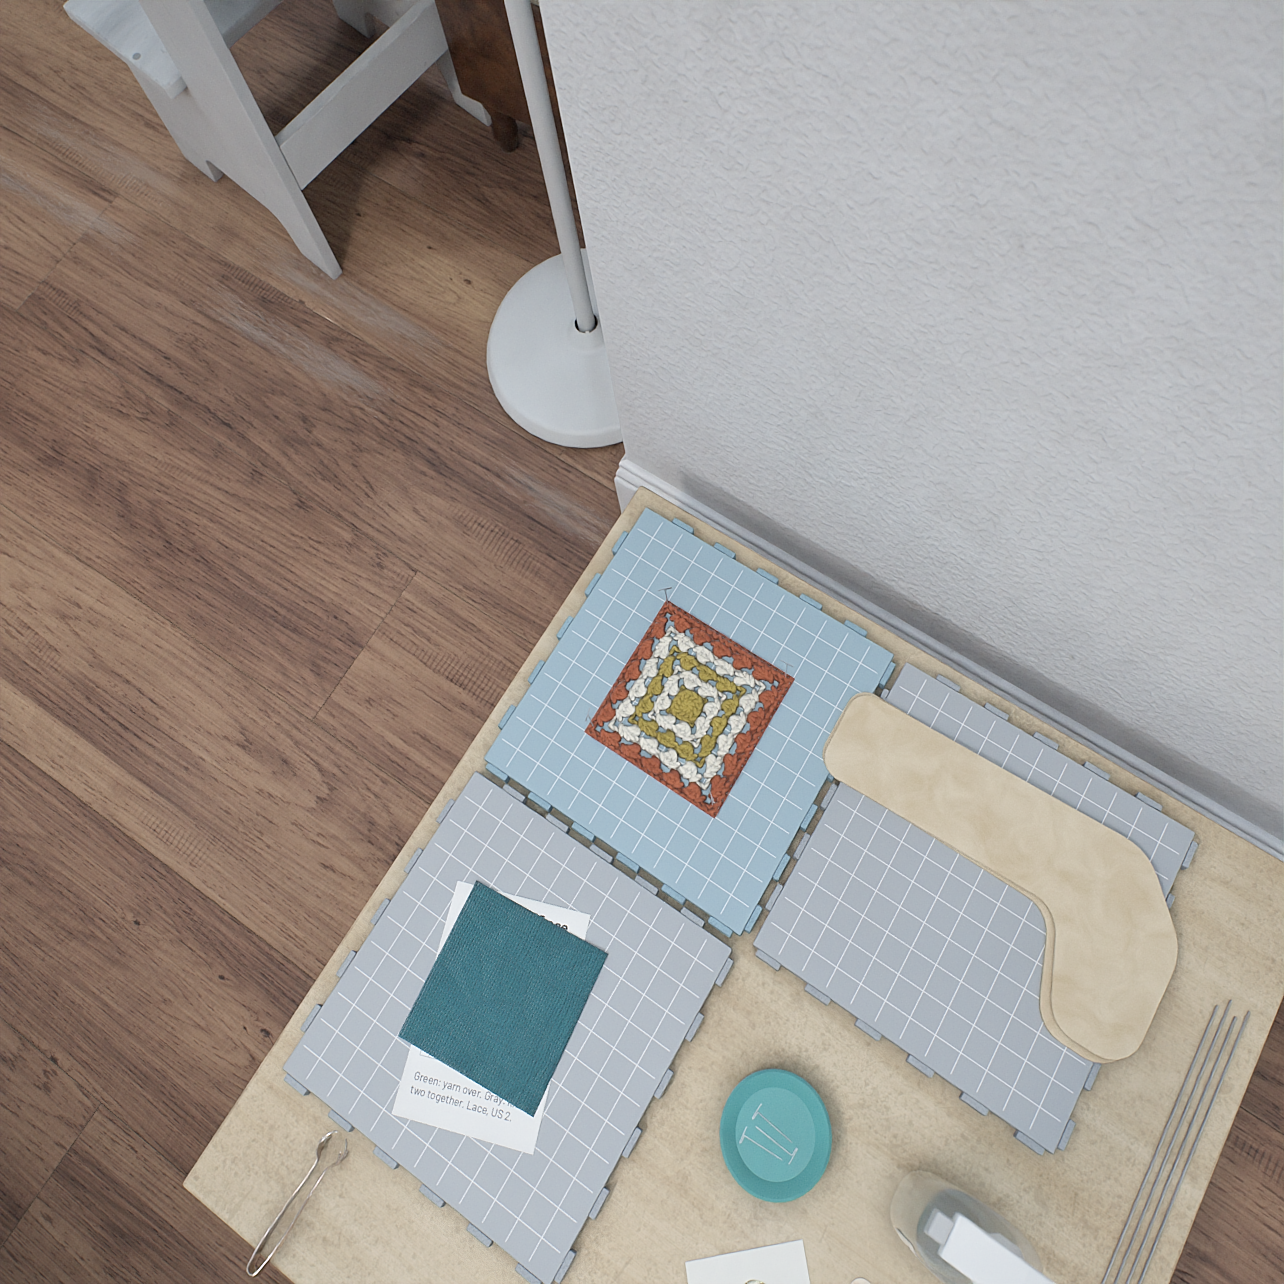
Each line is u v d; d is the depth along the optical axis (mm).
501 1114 918
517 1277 891
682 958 951
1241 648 864
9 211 1622
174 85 1356
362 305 1533
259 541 1422
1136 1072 912
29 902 1287
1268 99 502
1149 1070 912
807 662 1031
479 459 1442
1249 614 822
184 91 1392
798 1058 930
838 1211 892
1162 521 792
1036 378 745
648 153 794
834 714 1013
